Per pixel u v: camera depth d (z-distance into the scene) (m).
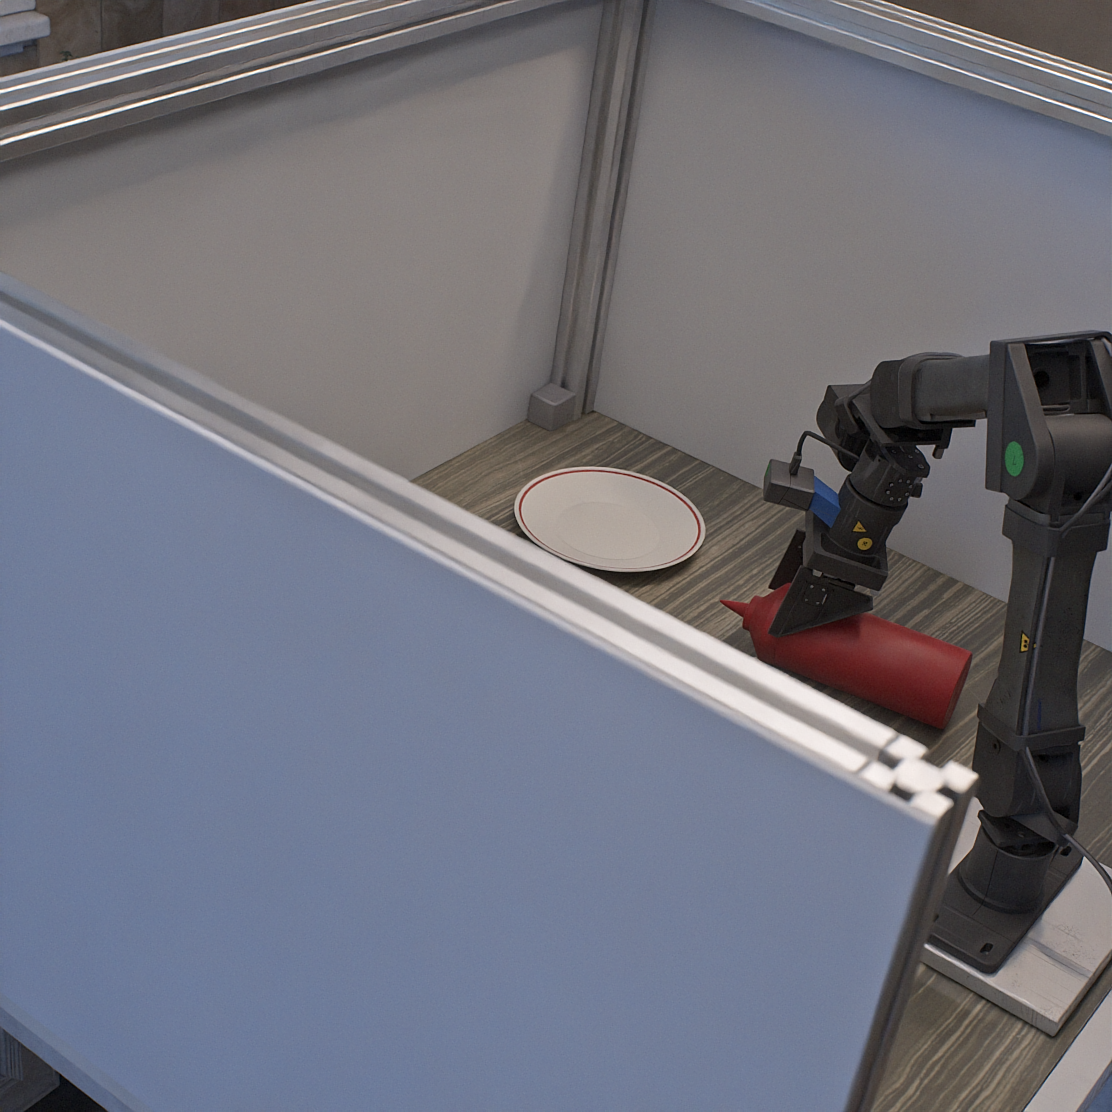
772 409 2.045
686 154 1.985
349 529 0.935
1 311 1.061
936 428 1.598
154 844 1.158
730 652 0.871
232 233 1.620
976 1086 1.401
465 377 2.019
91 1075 1.339
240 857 1.106
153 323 1.587
